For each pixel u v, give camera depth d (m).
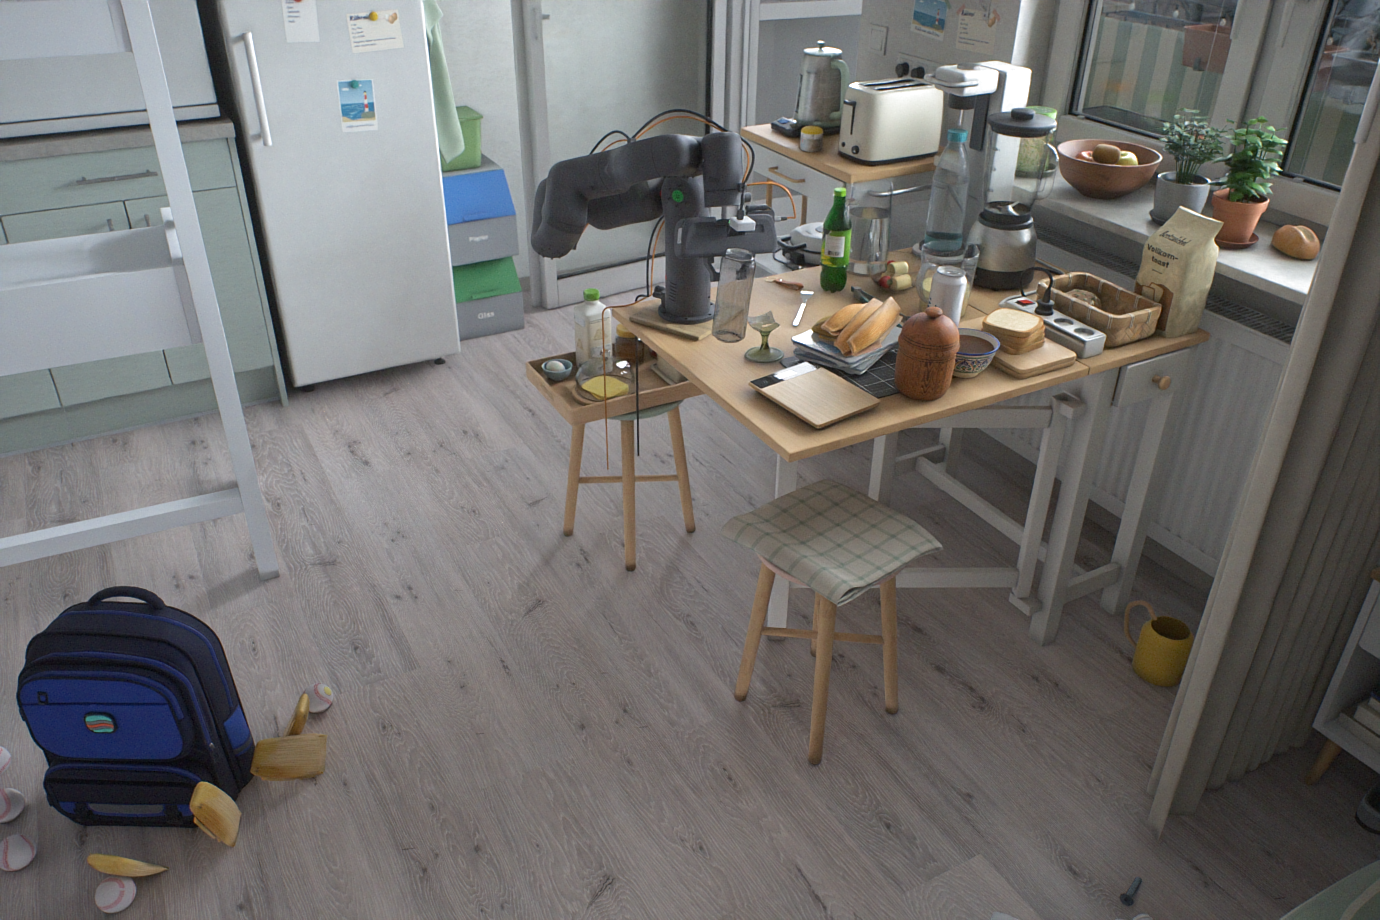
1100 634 2.560
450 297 3.571
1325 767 2.131
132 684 1.864
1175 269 2.148
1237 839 2.049
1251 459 2.359
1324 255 1.495
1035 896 1.935
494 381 3.662
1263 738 2.094
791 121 3.182
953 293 2.058
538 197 2.216
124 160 2.943
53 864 1.969
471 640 2.515
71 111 2.832
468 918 1.883
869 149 2.899
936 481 2.922
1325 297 1.498
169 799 1.988
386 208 3.332
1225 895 1.941
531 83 3.747
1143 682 2.419
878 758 2.214
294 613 2.592
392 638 2.518
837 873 1.972
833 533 2.111
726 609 2.624
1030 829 2.063
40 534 2.429
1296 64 2.294
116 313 2.268
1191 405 2.468
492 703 2.338
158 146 2.148
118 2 2.011
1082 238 2.789
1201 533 2.524
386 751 2.215
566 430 3.377
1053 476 2.306
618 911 1.898
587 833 2.043
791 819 2.077
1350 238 1.450
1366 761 2.011
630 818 2.074
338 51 3.062
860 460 3.240
